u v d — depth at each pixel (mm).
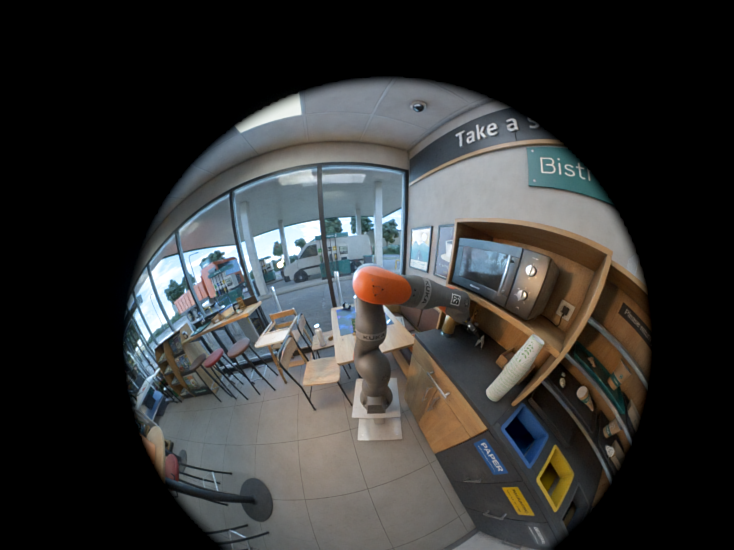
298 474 750
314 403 1376
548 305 413
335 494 676
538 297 300
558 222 190
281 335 1150
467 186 533
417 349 887
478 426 456
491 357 686
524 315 360
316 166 614
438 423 793
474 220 393
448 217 845
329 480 768
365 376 629
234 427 890
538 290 283
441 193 764
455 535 340
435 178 711
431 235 1115
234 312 1013
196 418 671
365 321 496
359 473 852
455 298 487
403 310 2050
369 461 945
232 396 1207
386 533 429
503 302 435
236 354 931
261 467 680
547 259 213
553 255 297
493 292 468
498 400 469
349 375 1730
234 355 916
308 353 2039
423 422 1032
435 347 761
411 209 1221
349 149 566
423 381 898
